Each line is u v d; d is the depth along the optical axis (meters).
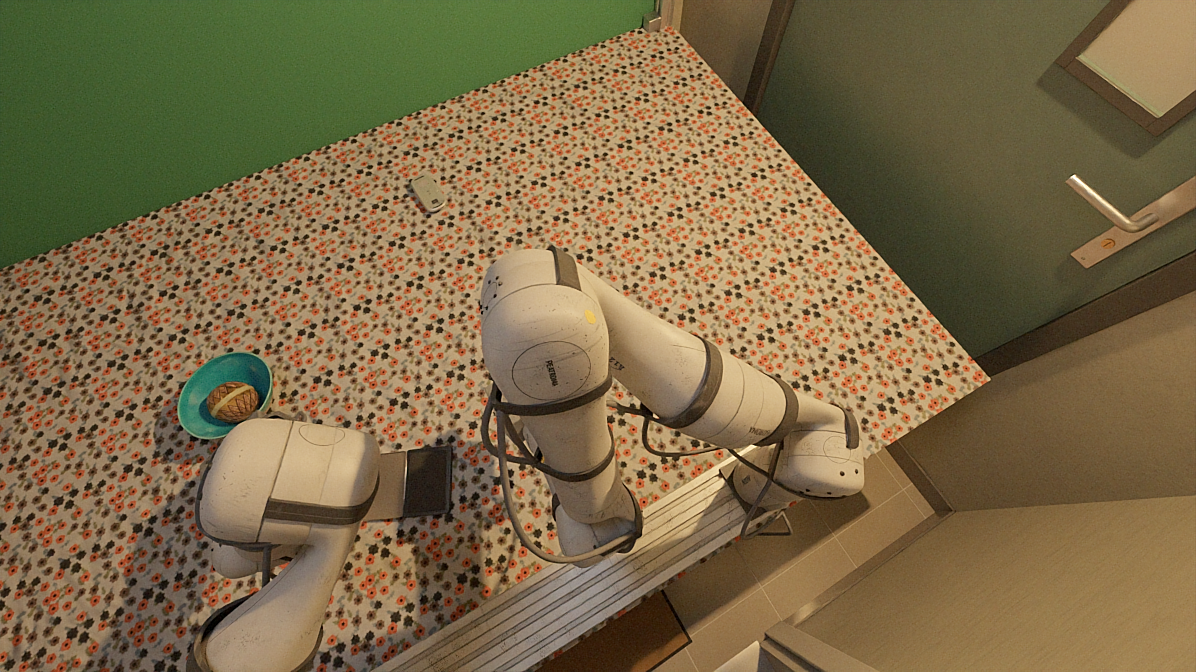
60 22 0.808
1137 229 0.739
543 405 0.336
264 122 1.097
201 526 0.332
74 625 0.808
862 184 1.230
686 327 1.020
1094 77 0.733
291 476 0.336
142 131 0.994
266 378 0.931
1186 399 0.819
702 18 1.456
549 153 1.205
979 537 1.229
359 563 0.844
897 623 1.065
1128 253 0.804
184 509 0.879
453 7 1.094
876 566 1.430
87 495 0.889
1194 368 0.789
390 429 0.936
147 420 0.943
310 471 0.343
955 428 1.328
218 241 1.105
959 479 1.410
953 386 0.969
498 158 1.199
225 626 0.387
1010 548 1.085
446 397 0.961
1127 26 0.693
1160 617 0.667
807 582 1.494
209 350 1.000
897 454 1.607
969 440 1.303
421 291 1.054
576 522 0.535
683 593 1.483
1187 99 0.659
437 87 1.233
